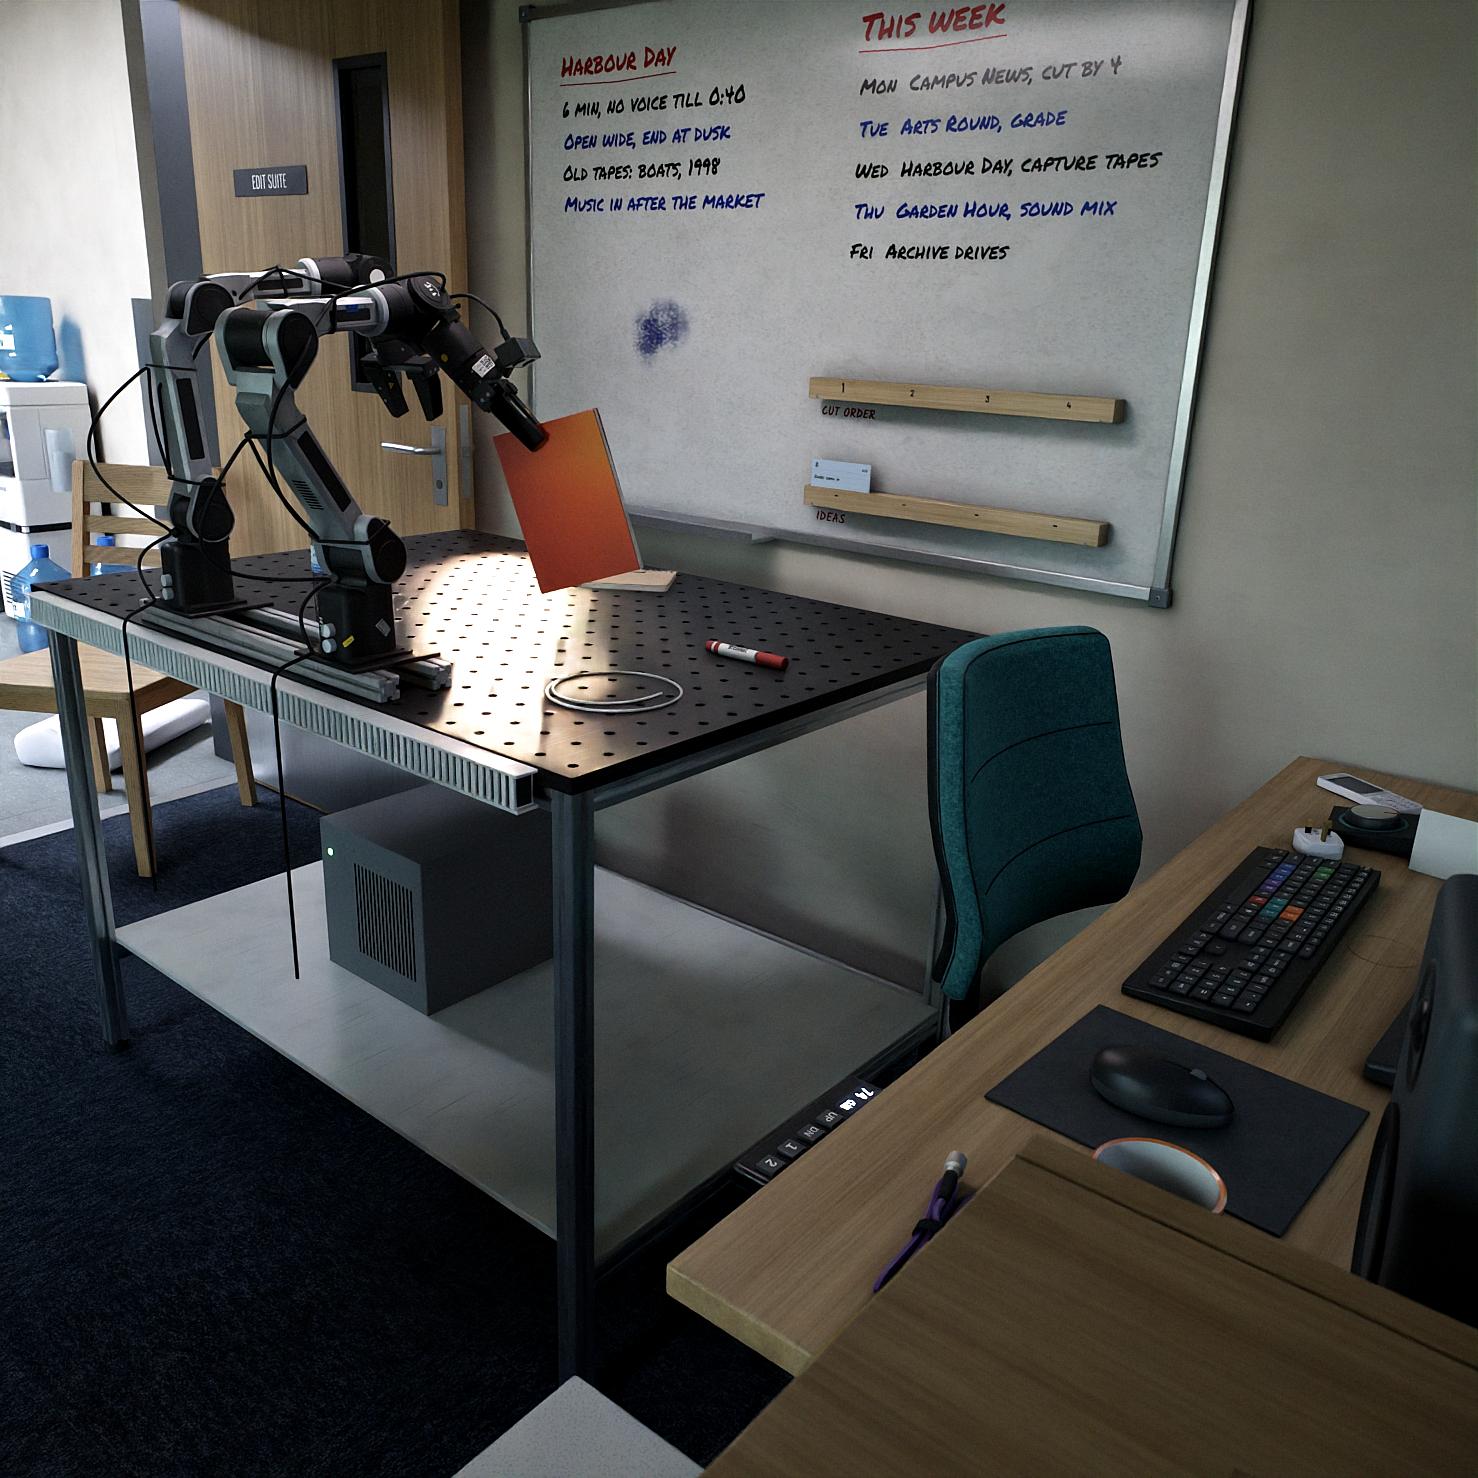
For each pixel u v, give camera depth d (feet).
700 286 7.913
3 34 16.213
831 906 8.443
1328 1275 1.330
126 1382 5.329
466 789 4.506
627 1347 5.609
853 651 6.037
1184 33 5.856
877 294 7.152
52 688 9.504
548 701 5.094
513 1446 2.261
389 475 9.570
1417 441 5.677
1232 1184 3.015
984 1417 1.142
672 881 9.351
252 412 4.519
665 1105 6.067
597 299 8.470
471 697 5.107
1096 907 7.209
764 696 5.272
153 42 10.512
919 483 7.256
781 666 5.647
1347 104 5.553
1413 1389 1.190
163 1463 4.968
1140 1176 2.690
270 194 9.699
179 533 5.847
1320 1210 2.952
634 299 8.270
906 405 7.055
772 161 7.385
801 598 7.126
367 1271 5.989
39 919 9.198
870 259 7.130
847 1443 1.110
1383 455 5.775
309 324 4.494
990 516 6.886
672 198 7.894
